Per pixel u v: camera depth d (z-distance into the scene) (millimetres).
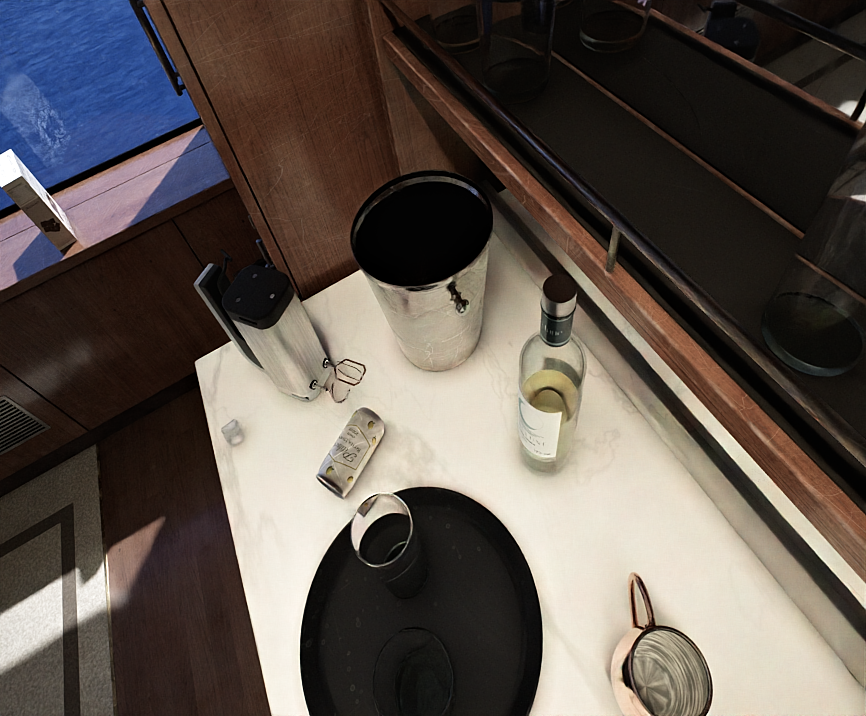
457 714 542
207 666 1480
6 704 1509
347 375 804
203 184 1527
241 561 671
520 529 638
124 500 1813
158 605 1596
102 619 1599
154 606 1596
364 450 684
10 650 1592
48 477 1915
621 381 707
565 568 606
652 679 534
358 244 676
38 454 1826
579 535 623
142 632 1559
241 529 694
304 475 723
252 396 810
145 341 1752
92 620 1603
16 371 1588
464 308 619
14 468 1813
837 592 500
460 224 742
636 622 525
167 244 1573
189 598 1593
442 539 641
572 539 622
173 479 1828
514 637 572
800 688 513
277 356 695
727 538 596
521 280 853
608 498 641
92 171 1647
